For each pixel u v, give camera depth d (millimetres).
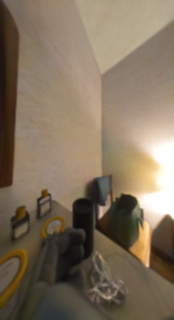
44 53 409
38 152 372
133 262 170
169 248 712
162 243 742
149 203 814
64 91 531
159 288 137
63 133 514
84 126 755
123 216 509
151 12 717
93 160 921
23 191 317
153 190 798
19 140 309
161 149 771
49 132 425
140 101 900
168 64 762
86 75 813
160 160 773
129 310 117
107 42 906
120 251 190
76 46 666
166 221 731
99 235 229
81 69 729
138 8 698
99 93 1159
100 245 203
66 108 544
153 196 796
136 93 929
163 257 729
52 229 202
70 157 569
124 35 853
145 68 881
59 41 501
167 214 728
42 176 386
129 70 988
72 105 602
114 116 1091
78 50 692
